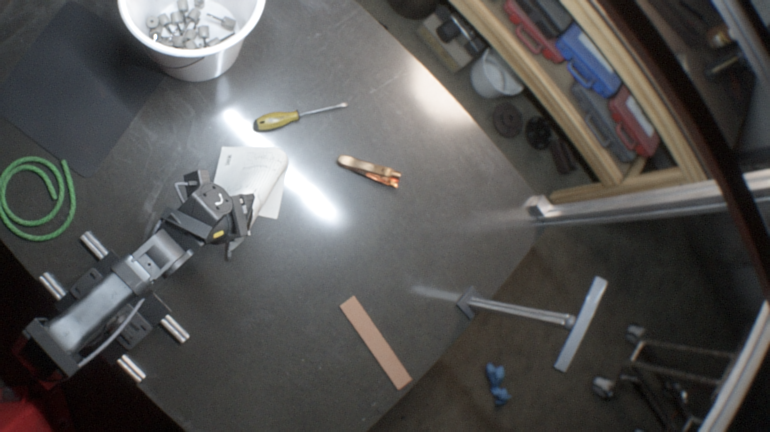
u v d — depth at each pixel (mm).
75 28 1265
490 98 1991
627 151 1414
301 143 1235
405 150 1234
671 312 1899
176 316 1190
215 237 928
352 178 1226
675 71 331
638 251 1938
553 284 1925
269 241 1210
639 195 825
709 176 1027
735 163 322
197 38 1259
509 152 1990
